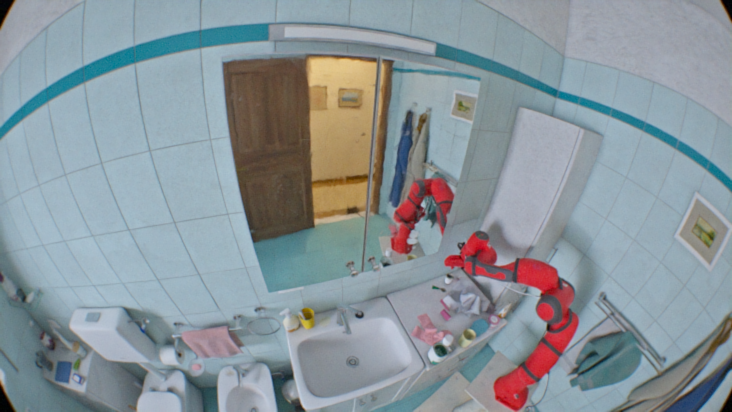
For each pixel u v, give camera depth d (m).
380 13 0.525
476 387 0.884
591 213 0.906
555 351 0.584
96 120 0.340
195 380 1.097
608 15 0.508
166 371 0.921
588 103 0.812
